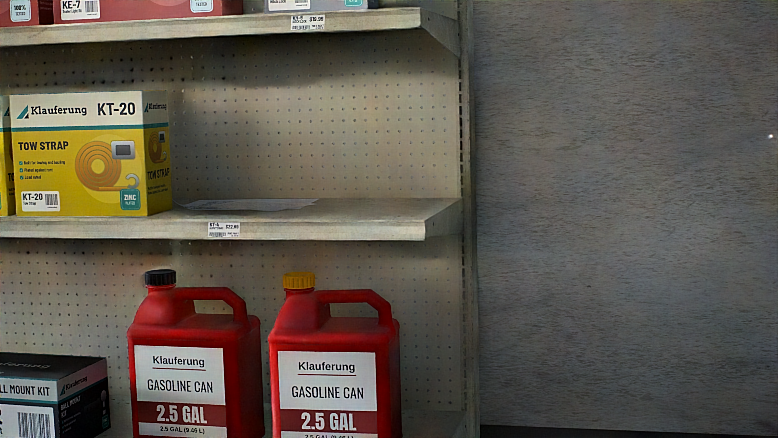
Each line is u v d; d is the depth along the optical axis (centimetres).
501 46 238.6
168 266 255.3
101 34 207.1
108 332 261.0
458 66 233.7
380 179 241.0
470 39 235.2
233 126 247.5
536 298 243.3
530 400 246.4
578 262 240.2
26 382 216.8
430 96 236.3
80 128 215.3
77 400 222.5
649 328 238.3
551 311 242.9
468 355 240.2
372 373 205.7
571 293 241.4
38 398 216.5
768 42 225.7
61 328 263.9
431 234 202.9
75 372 221.9
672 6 229.3
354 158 241.8
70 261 261.2
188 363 213.6
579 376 243.1
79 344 263.3
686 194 233.2
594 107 235.5
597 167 236.9
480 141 242.2
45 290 263.7
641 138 234.0
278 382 209.0
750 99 227.8
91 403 227.9
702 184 232.2
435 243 239.8
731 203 231.2
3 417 219.2
